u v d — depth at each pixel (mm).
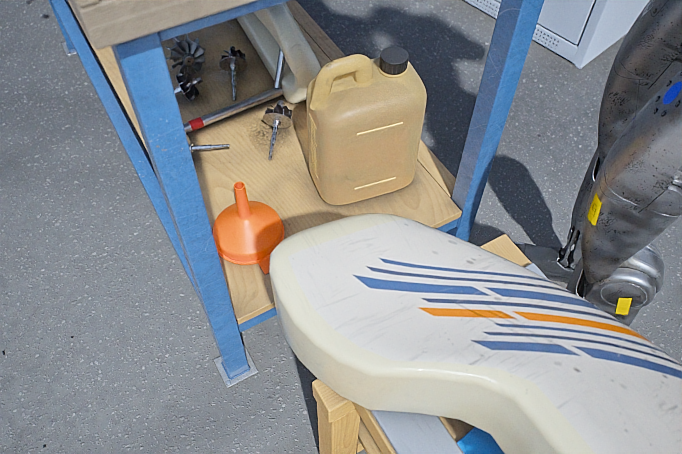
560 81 1656
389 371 595
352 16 1821
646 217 723
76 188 1417
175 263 1297
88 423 1094
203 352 1177
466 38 1763
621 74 856
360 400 669
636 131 674
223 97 1313
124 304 1238
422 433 673
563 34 1668
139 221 1362
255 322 1041
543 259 1262
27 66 1672
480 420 648
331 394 755
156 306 1236
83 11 466
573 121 1564
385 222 706
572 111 1586
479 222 1370
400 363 596
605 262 819
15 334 1196
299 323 631
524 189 1428
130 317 1220
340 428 819
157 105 602
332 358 619
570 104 1602
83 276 1276
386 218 714
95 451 1065
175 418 1101
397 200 1149
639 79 844
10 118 1552
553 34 1693
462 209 1134
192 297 1249
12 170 1448
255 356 1173
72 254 1308
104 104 1323
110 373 1150
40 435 1081
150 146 637
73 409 1109
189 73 1336
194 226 766
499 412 612
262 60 1369
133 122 1266
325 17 1817
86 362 1163
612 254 801
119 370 1154
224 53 1401
